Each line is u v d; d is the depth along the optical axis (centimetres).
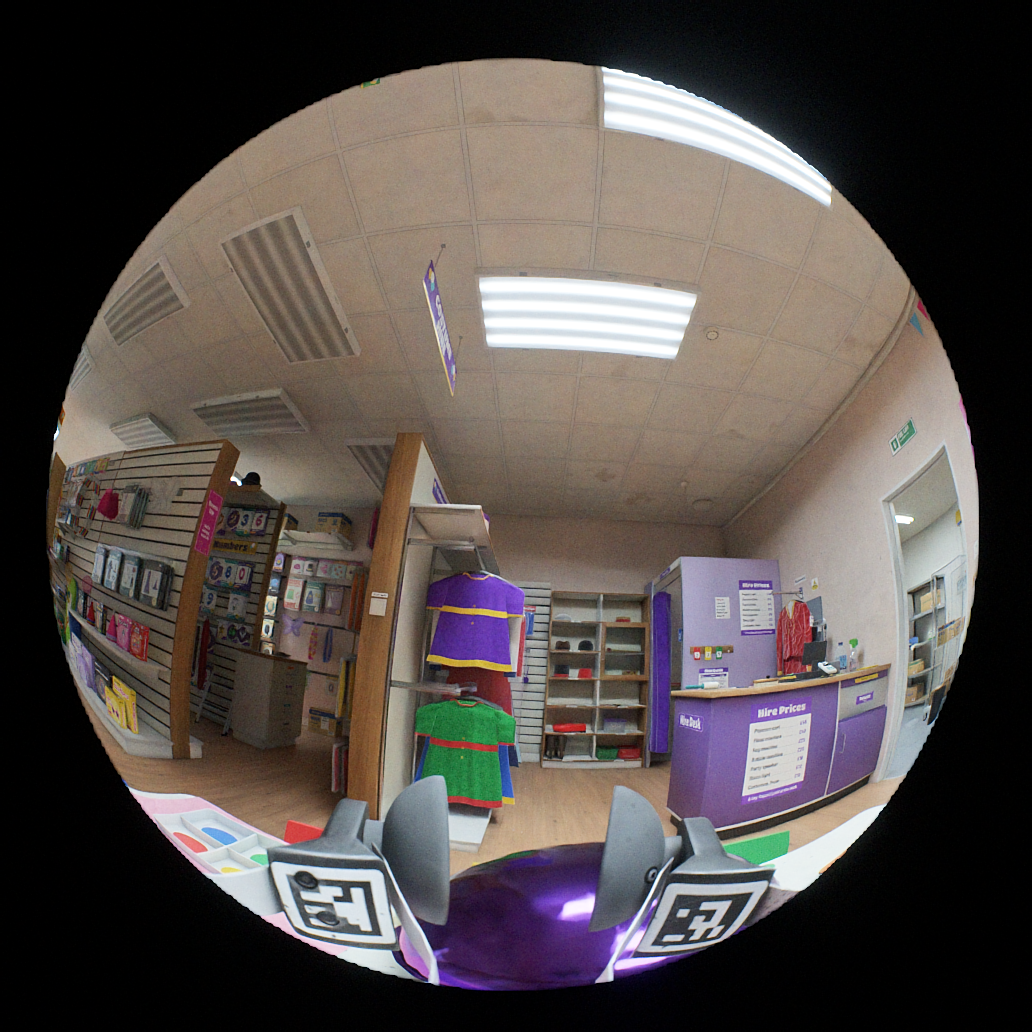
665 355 238.0
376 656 196.1
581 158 128.0
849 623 231.8
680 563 364.4
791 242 140.1
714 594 349.6
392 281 205.4
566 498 468.4
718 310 202.6
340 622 478.4
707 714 182.1
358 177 135.9
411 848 5.8
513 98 95.6
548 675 418.9
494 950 13.6
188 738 176.4
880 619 193.9
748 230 144.4
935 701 160.9
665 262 179.3
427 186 146.4
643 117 93.0
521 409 320.7
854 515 237.7
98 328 157.6
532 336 236.6
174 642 182.9
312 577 500.8
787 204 116.9
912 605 392.6
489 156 130.4
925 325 105.7
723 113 66.8
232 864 28.0
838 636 243.6
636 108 88.2
